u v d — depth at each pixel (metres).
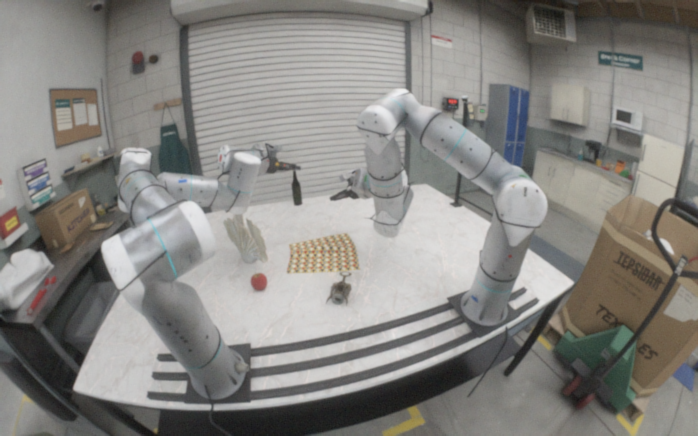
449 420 0.894
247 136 2.337
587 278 1.008
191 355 0.358
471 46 2.734
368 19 2.173
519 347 1.004
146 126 1.874
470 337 0.582
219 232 1.211
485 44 2.780
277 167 0.969
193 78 1.854
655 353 0.452
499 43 2.836
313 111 2.460
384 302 0.762
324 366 0.548
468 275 0.857
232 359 0.470
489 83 3.087
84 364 0.361
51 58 0.542
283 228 1.242
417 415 0.946
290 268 0.928
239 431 0.681
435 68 2.734
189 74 1.818
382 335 0.641
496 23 2.665
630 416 0.451
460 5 2.402
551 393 0.865
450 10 2.410
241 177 0.760
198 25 1.616
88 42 0.939
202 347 0.376
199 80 1.889
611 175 2.000
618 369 0.615
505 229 0.495
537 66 3.066
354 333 0.628
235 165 0.748
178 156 2.122
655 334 0.484
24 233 0.540
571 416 0.684
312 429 0.735
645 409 0.377
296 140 2.532
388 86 2.606
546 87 3.059
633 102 1.642
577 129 2.740
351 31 2.200
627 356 0.517
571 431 0.606
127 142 1.835
